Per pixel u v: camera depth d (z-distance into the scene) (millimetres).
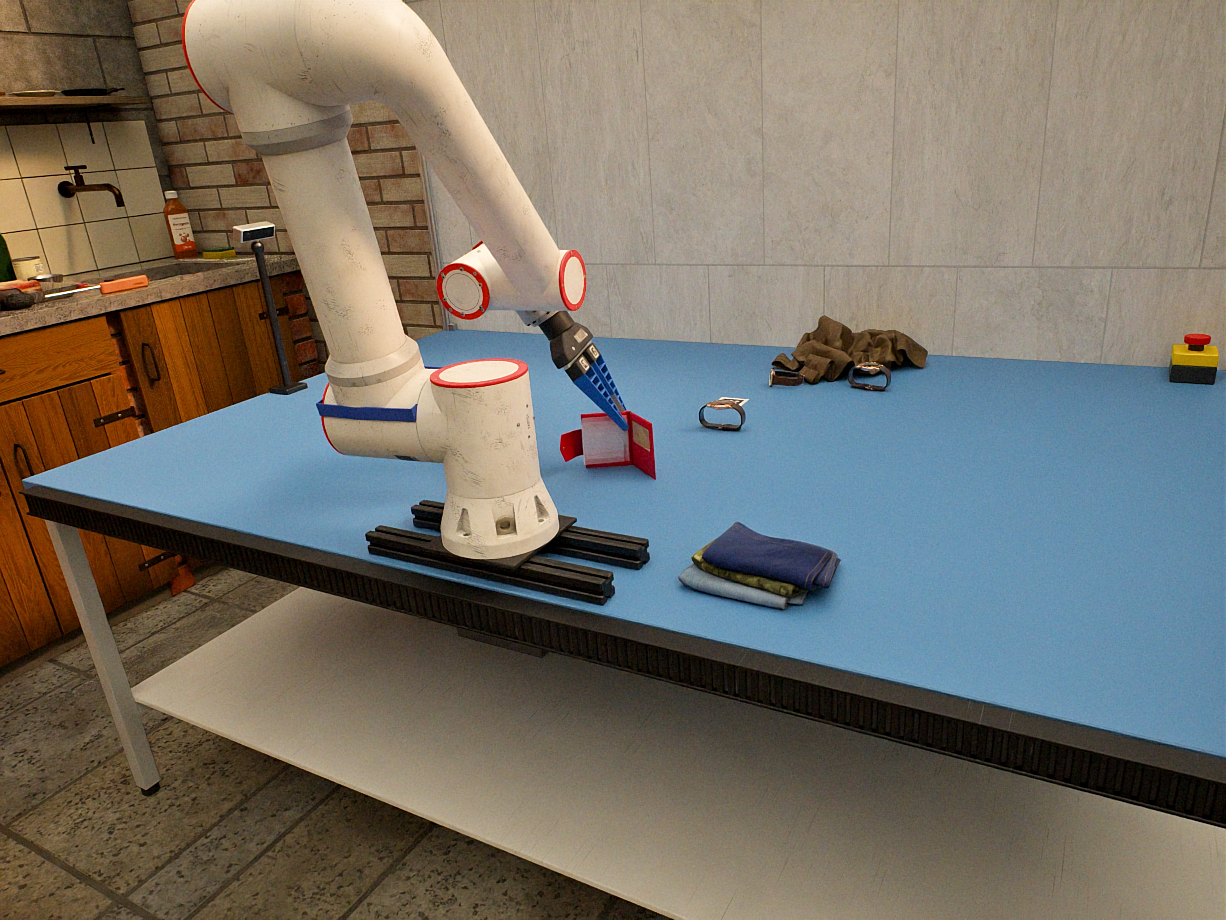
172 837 1676
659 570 1055
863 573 1011
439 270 2407
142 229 2998
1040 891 1152
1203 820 692
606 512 1225
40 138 2686
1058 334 1725
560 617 976
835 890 1178
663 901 1182
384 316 1009
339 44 800
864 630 901
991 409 1506
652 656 919
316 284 971
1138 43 1503
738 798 1350
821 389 1687
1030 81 1599
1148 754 708
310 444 1607
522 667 1725
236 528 1270
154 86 2946
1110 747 719
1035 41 1574
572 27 1991
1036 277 1708
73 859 1642
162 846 1656
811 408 1584
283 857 1609
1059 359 1740
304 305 2876
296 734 1580
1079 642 853
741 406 1625
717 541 1010
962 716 769
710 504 1224
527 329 2356
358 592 1131
